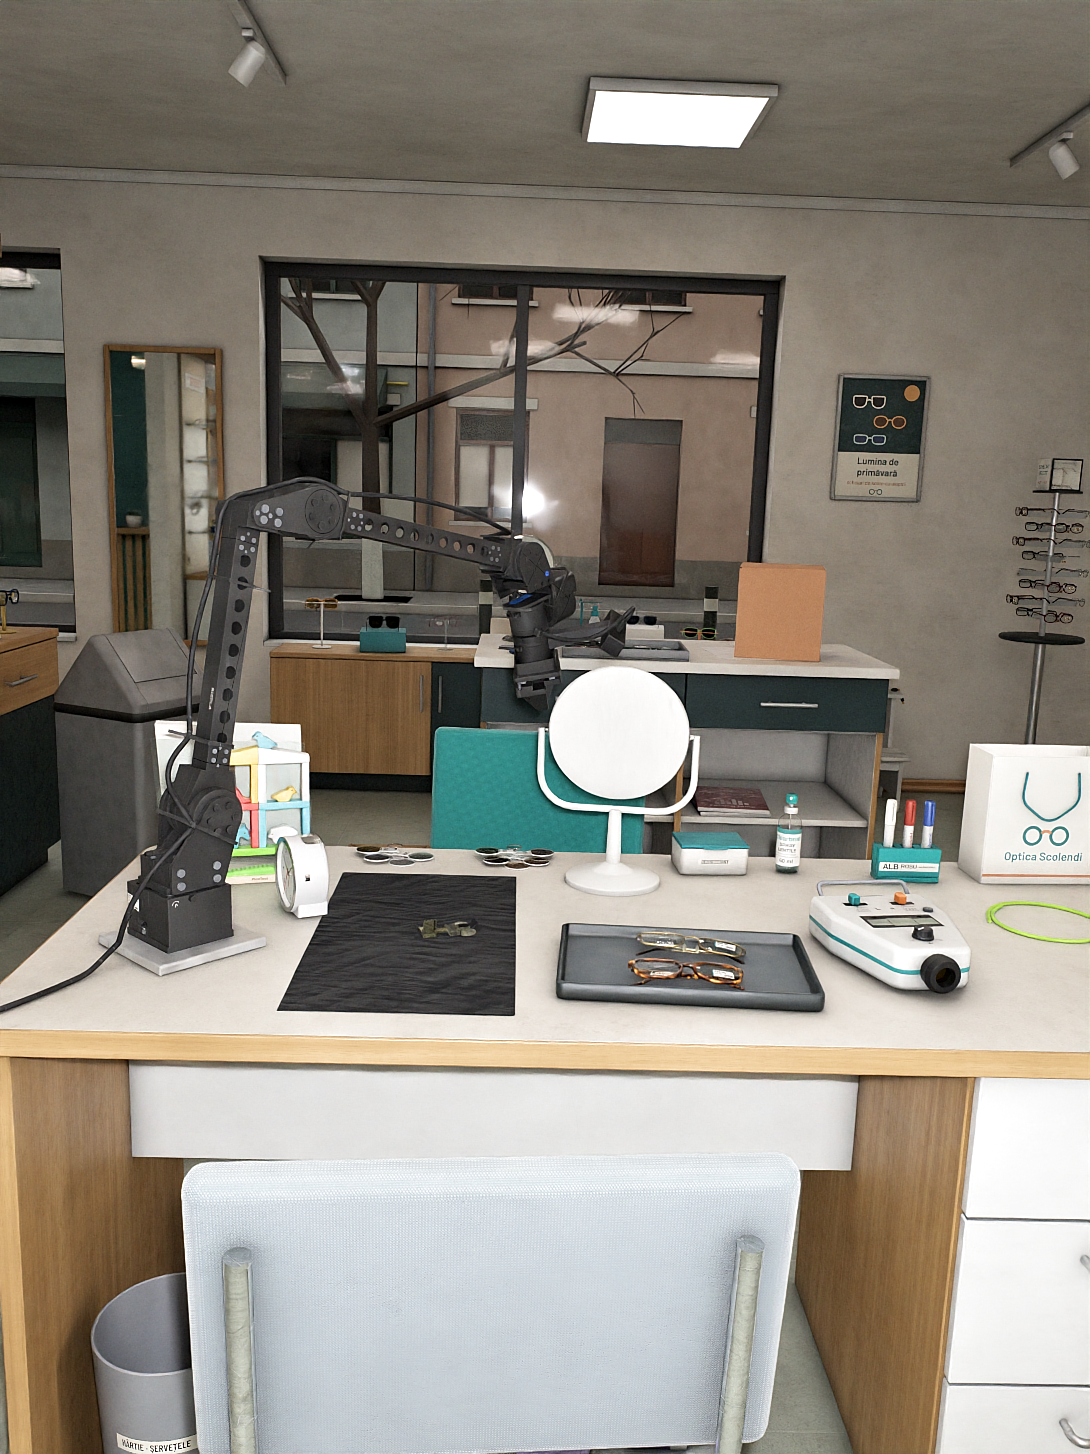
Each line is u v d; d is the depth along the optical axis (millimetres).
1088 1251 1328
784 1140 1725
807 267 5293
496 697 3426
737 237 5264
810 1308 1943
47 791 4047
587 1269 831
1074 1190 1313
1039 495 5502
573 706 1737
